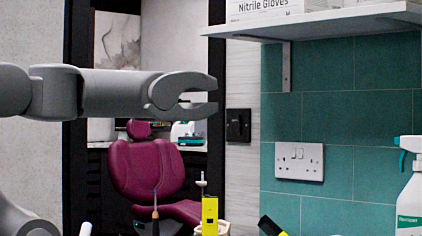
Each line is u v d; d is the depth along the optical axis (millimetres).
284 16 1320
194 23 6741
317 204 1521
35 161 2316
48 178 2349
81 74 853
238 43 1728
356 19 1227
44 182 2338
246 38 1506
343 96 1470
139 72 916
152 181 4893
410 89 1342
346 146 1462
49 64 828
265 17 1416
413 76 1336
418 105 1327
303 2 1333
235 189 1731
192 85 940
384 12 1145
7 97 784
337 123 1482
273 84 1626
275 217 1617
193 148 5885
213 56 1782
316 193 1524
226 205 1755
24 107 801
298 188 1564
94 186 6334
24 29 2286
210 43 1791
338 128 1479
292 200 1577
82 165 2504
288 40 1576
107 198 6373
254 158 1681
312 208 1531
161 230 4427
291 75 1584
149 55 7296
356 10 1190
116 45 7205
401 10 1119
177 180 5025
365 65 1426
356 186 1441
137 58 7395
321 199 1512
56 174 2370
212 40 1785
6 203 801
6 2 2238
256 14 1437
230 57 1749
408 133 1345
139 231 4612
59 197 2377
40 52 2328
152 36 7260
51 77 826
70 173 2455
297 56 1570
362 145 1431
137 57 7394
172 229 4340
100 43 7066
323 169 1506
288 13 1365
